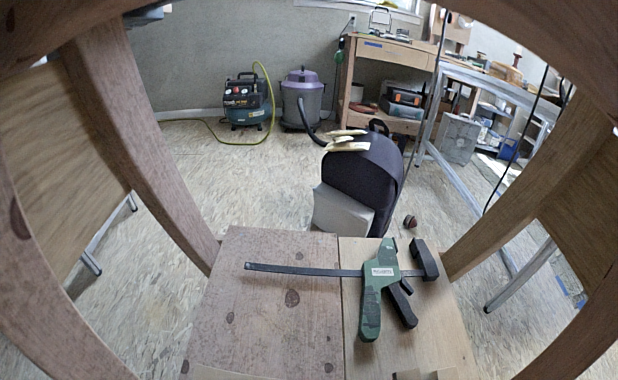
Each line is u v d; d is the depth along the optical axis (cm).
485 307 63.3
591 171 13.1
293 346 31.8
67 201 13.3
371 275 40.0
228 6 144.5
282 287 40.4
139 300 61.9
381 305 37.9
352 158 75.0
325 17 151.6
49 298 8.5
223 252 45.6
